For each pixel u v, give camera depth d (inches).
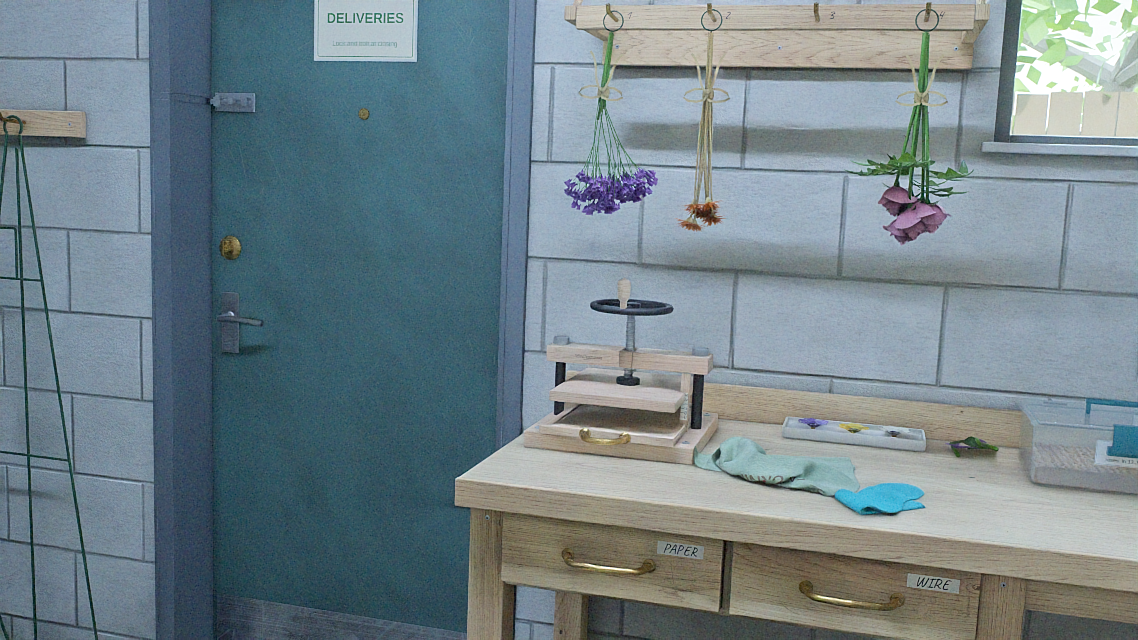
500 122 94.37
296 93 99.39
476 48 94.18
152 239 97.96
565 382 76.94
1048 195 77.58
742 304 84.50
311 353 102.12
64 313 102.12
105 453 102.71
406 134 96.90
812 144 81.64
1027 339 79.10
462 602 100.84
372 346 100.29
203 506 105.46
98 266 100.46
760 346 84.50
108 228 99.67
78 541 104.79
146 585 103.20
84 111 98.90
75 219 100.54
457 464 99.32
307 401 102.84
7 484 106.35
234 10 100.13
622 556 64.19
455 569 100.64
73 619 106.07
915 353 81.37
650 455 71.51
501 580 67.32
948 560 58.13
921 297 80.78
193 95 99.12
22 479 105.77
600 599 90.65
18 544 106.84
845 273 82.09
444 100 95.54
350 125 98.29
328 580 104.51
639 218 85.94
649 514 62.44
